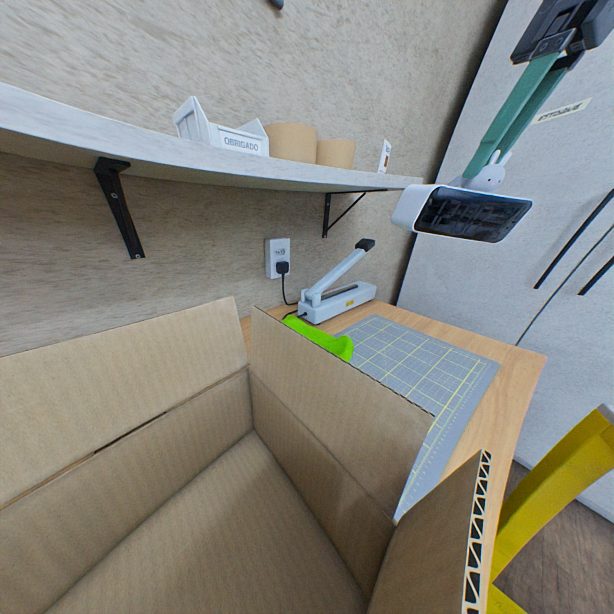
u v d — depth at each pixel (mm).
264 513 255
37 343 414
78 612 217
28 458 170
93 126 206
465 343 566
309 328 570
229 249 564
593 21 267
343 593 216
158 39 382
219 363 251
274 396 244
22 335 401
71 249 392
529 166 840
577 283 835
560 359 915
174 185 444
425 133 937
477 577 71
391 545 139
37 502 180
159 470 242
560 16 275
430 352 523
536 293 900
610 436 405
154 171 313
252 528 245
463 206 350
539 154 823
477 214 361
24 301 386
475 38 903
